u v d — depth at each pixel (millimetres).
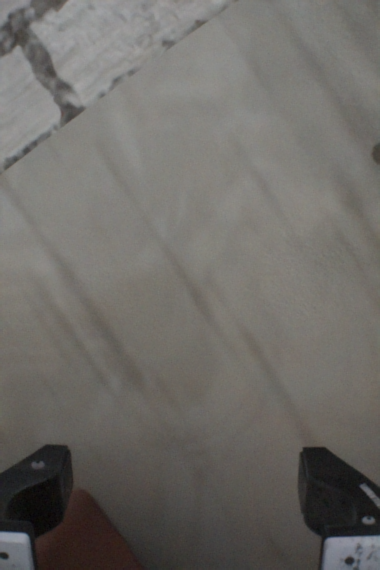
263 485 467
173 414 472
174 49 407
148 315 458
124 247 450
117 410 484
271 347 439
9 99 450
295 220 414
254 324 439
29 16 431
